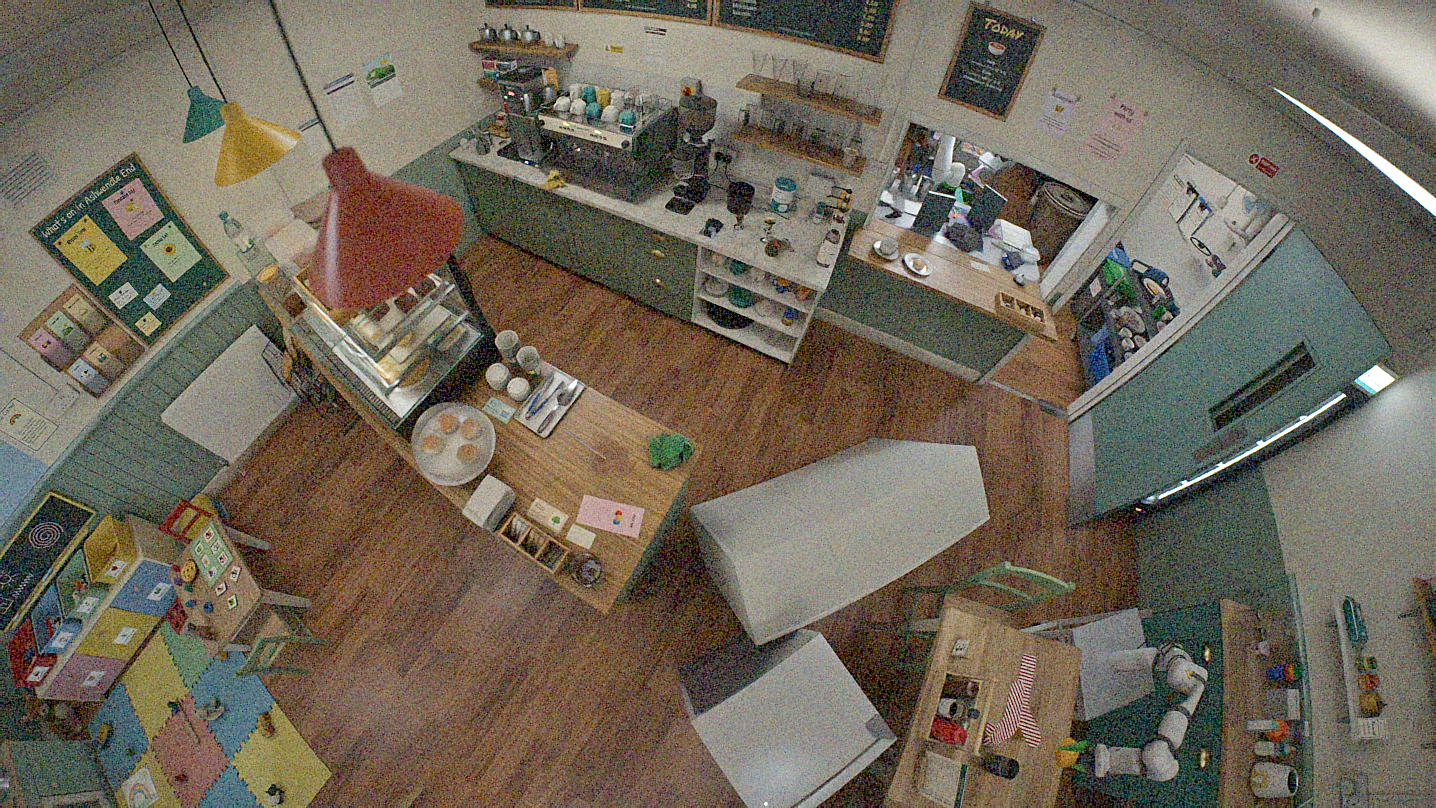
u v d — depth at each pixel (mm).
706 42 2037
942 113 1673
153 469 1383
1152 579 1361
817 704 873
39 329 784
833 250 1968
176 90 1149
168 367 1441
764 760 771
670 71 2260
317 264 502
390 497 1997
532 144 2518
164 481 1448
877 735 786
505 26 2438
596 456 1383
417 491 2043
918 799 674
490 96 3002
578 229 2755
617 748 1255
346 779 948
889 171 2006
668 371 2669
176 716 840
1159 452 1357
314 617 1465
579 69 2547
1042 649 933
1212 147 985
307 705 1146
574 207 2617
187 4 1030
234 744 874
